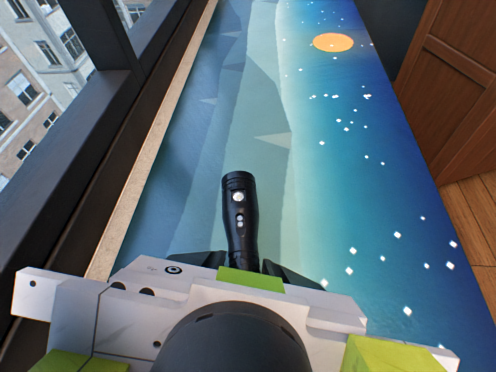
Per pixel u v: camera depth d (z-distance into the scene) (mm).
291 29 440
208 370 61
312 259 200
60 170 192
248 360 65
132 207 243
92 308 94
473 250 979
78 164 204
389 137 272
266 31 442
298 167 256
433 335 164
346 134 279
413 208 220
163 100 346
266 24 459
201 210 234
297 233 214
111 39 252
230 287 96
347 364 90
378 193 231
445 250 196
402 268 191
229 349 68
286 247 207
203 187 249
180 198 243
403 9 1337
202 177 257
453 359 115
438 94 898
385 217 217
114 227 231
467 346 159
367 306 177
